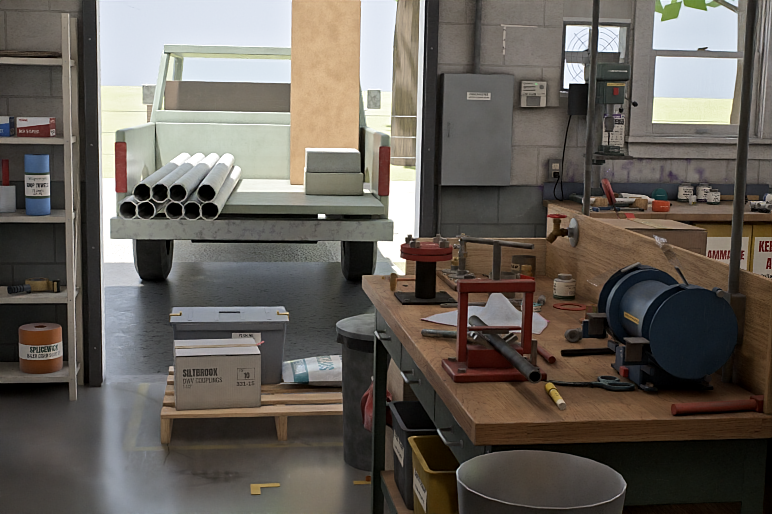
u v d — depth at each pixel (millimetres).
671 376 2267
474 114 5535
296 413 4689
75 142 5331
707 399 2207
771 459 2188
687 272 2582
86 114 5273
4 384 5490
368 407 3880
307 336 6718
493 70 5612
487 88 5525
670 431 2072
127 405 5171
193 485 4144
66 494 4025
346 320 4416
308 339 6637
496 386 2272
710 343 2185
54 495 4013
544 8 5604
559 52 5647
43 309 5466
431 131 5524
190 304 7642
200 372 4660
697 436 2082
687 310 2167
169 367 5389
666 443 2108
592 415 2079
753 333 2262
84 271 5468
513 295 3267
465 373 2301
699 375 2191
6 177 5189
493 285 2329
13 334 5463
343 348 4362
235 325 5014
